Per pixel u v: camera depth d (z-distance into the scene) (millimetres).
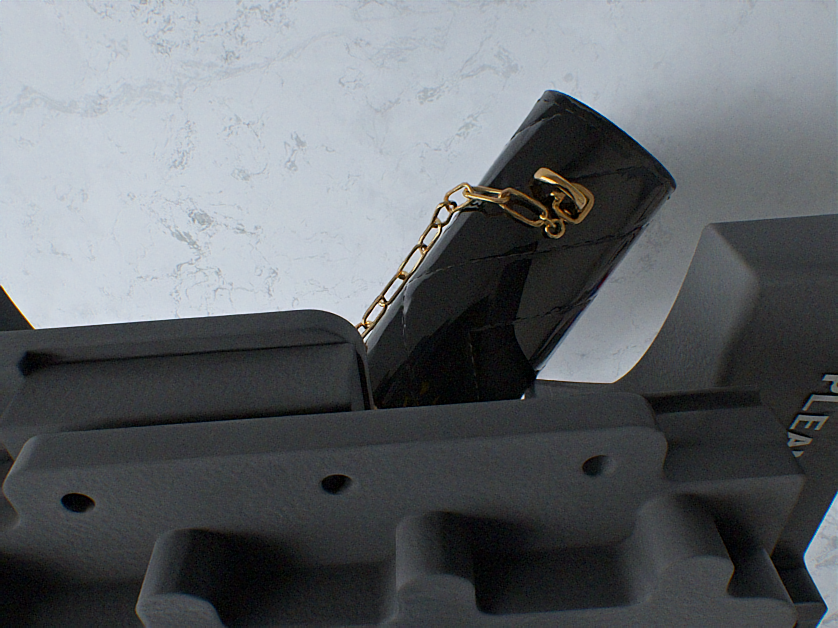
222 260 273
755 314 65
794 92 241
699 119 245
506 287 159
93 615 55
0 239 268
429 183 257
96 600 56
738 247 66
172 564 51
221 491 51
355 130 247
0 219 264
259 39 231
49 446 50
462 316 159
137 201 260
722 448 55
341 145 250
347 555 57
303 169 254
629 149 157
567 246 159
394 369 161
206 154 251
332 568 57
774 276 63
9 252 271
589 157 157
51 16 227
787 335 67
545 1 225
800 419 75
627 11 227
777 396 73
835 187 259
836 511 347
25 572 57
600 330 291
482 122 246
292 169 254
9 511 54
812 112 244
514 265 158
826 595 381
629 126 247
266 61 235
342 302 283
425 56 234
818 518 88
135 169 254
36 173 255
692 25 229
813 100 242
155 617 51
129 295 281
